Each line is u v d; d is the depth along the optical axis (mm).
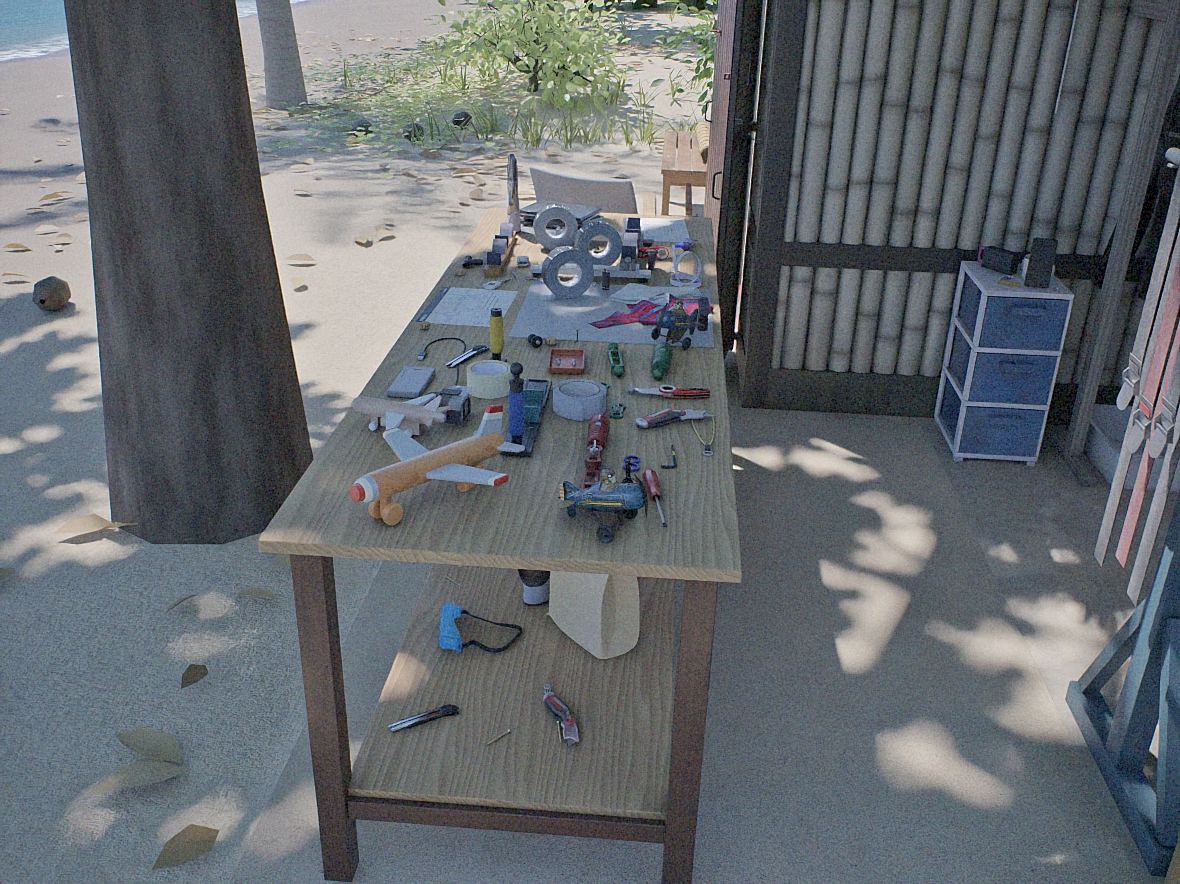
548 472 2010
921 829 2316
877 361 4205
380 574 3158
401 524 1824
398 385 2323
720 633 2937
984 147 3828
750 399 4295
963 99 3773
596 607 2407
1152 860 2212
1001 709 2680
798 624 2984
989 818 2350
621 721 2269
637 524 1844
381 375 2413
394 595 3062
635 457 2068
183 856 2193
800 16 3688
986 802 2392
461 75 11165
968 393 3801
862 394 4250
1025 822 2342
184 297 3031
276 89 11320
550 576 2569
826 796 2396
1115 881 2202
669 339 2636
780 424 4180
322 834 2100
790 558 3295
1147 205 3697
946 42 3703
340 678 1983
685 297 2945
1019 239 3950
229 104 2951
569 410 2218
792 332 4172
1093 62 3700
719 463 2061
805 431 4127
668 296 2860
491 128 9859
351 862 2135
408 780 2099
